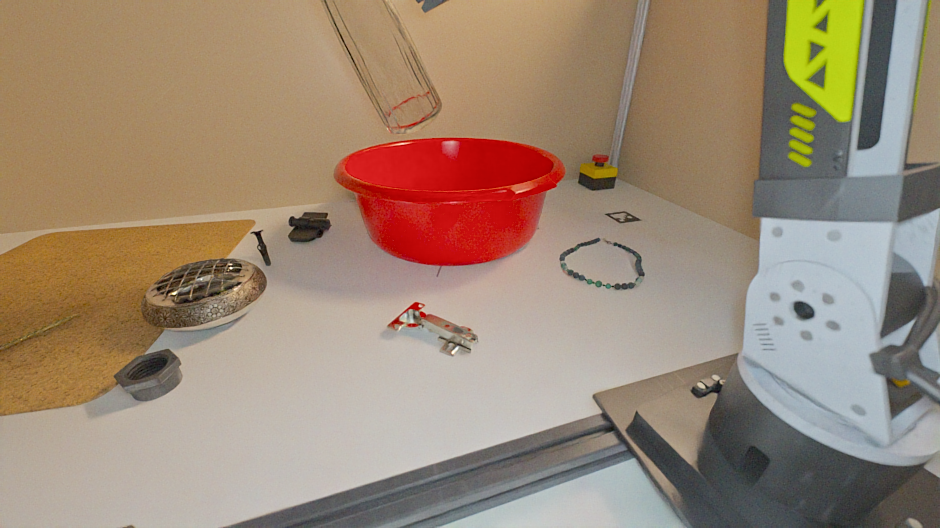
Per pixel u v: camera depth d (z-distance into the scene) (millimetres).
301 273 551
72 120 625
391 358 396
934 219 184
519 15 761
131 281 523
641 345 416
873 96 198
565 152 949
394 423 325
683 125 778
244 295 429
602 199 854
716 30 679
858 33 156
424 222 504
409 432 317
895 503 221
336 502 239
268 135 725
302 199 803
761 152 200
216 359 393
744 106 650
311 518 232
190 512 260
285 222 723
